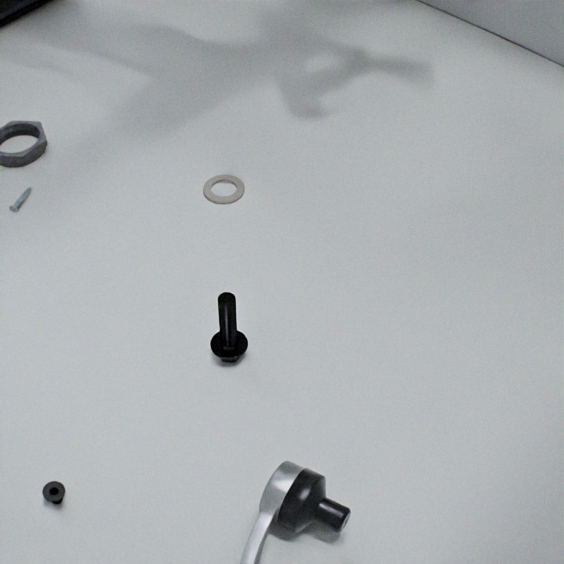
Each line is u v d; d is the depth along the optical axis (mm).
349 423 585
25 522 530
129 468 560
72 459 563
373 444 573
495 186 747
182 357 622
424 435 578
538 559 513
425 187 745
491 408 592
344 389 604
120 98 831
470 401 596
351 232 707
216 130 796
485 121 810
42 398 596
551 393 600
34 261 684
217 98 830
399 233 707
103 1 964
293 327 641
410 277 674
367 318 647
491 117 815
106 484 551
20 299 657
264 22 926
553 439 574
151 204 729
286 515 508
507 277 675
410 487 551
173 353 624
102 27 923
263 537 502
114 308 652
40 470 557
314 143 784
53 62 878
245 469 561
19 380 606
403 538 526
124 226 711
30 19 941
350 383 607
